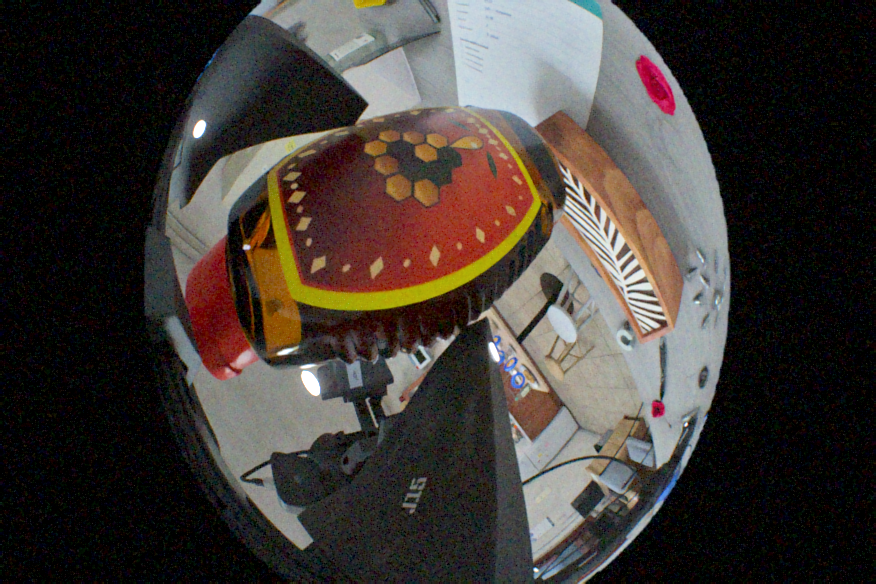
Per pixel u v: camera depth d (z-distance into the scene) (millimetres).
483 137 89
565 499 2226
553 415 3749
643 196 157
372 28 338
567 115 192
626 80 93
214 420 743
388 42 349
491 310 1897
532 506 2709
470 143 85
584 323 1563
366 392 178
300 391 2238
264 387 1641
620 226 156
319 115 62
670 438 168
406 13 245
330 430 2291
